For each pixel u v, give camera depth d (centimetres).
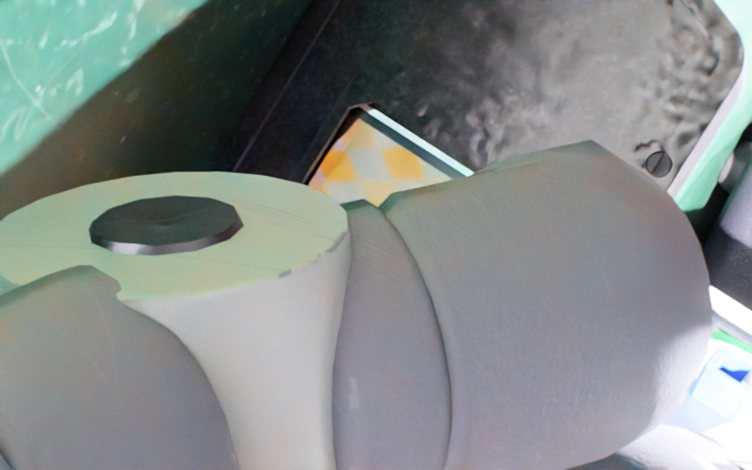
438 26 20.0
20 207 17.4
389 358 10.5
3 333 9.2
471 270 10.8
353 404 10.4
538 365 10.9
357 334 10.4
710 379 33.7
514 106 19.7
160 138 19.1
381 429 10.5
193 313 9.7
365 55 20.2
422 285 10.7
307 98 20.4
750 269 48.6
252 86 20.4
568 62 19.6
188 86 19.0
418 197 11.1
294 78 20.4
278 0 19.7
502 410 10.9
